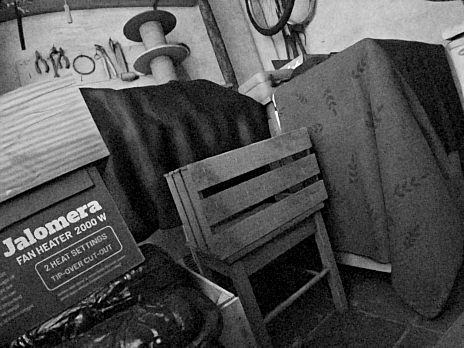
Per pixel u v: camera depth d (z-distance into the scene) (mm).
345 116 856
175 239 1798
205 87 1261
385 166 746
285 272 1196
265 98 1257
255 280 1466
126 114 940
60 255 349
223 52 1909
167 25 1696
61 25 1528
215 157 719
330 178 977
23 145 333
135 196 919
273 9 2099
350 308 974
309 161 915
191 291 372
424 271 713
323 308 1030
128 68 1729
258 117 1231
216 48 1895
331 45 1801
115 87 1672
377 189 820
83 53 1578
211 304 319
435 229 685
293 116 1063
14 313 304
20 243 323
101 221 385
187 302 286
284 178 845
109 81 1654
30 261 327
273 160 828
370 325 845
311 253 1561
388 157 731
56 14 1513
